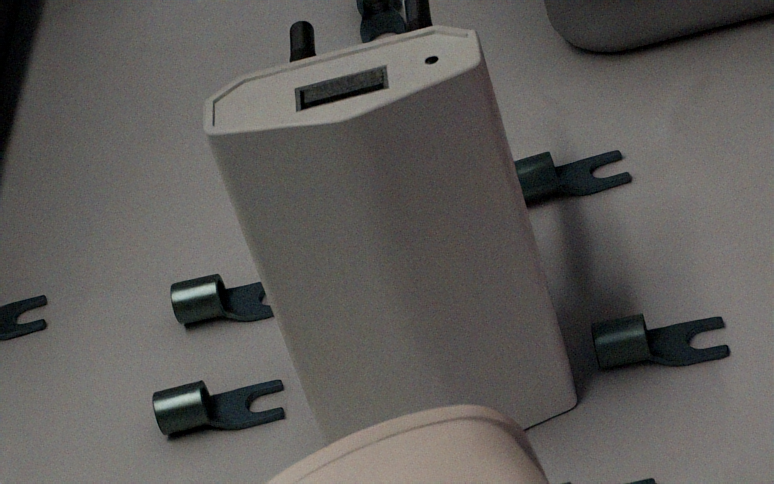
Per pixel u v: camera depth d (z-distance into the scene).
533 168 0.384
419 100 0.304
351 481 0.266
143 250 0.403
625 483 0.337
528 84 0.414
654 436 0.343
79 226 0.413
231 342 0.379
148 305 0.391
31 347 0.390
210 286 0.380
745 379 0.347
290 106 0.308
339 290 0.325
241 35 0.448
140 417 0.371
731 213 0.376
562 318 0.366
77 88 0.447
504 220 0.323
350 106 0.305
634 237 0.377
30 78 0.454
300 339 0.333
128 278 0.398
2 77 0.457
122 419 0.371
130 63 0.450
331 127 0.303
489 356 0.337
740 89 0.400
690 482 0.334
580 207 0.385
